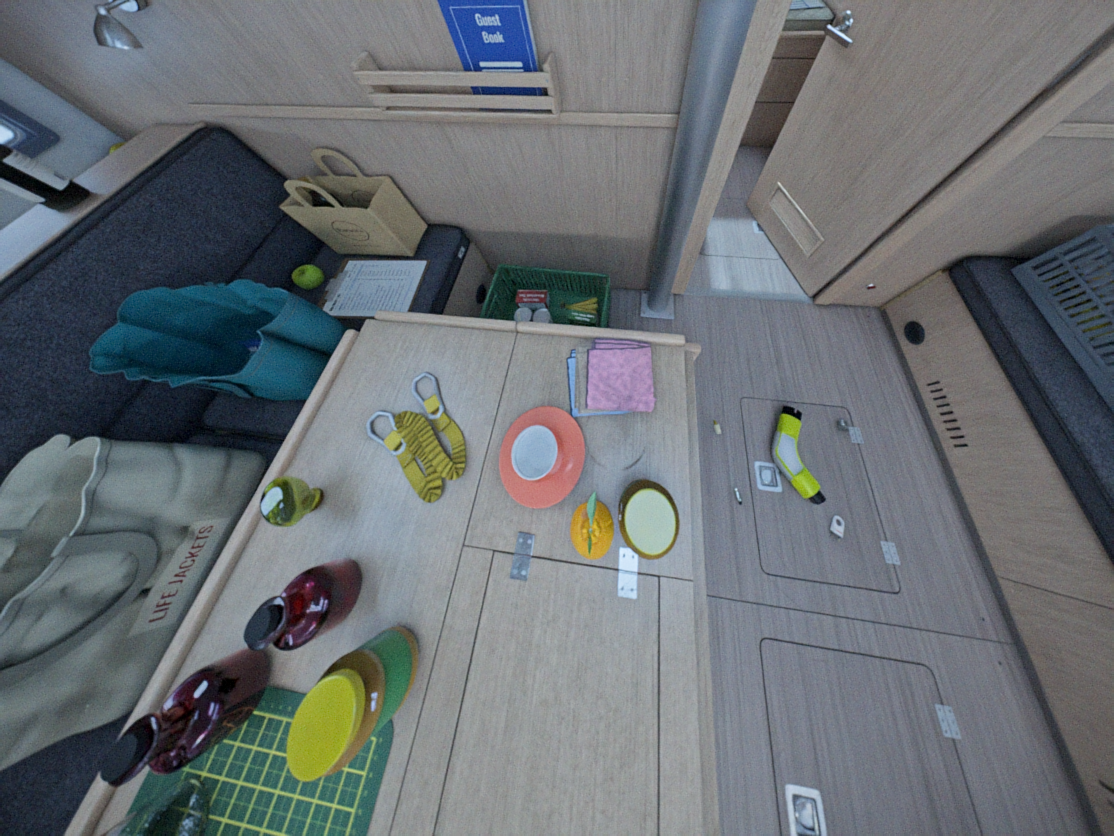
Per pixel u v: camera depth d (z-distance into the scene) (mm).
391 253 1172
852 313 1444
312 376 757
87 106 960
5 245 729
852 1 998
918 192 938
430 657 455
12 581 575
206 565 695
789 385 1289
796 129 1332
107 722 577
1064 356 882
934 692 855
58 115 941
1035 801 761
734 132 793
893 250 1099
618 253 1314
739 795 782
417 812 386
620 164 931
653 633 458
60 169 950
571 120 818
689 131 695
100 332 743
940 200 901
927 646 899
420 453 585
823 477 1120
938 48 819
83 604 540
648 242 1230
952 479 1087
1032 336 918
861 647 903
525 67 688
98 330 740
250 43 749
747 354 1364
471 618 474
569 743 409
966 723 826
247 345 753
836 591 966
